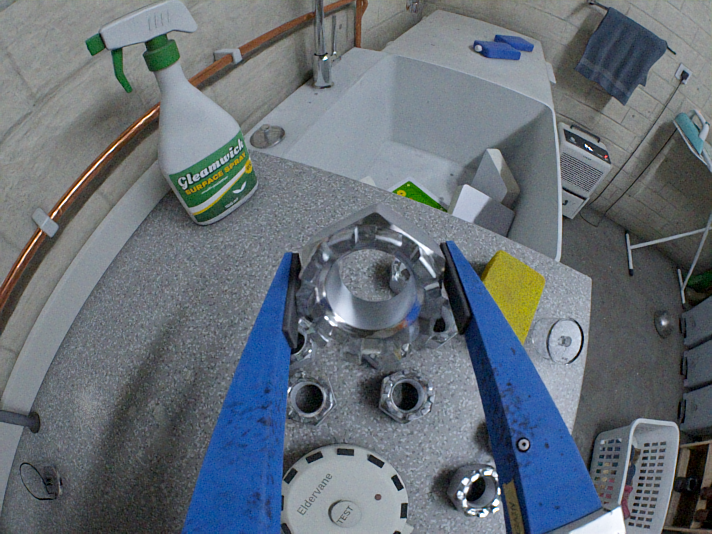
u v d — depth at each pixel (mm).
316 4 422
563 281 323
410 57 694
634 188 1253
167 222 370
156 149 358
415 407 252
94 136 255
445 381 274
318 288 98
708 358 827
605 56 761
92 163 243
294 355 255
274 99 558
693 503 546
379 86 735
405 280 289
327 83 582
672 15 430
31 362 233
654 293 1261
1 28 78
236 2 333
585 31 798
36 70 144
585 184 1232
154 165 358
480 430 249
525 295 279
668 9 424
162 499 209
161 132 245
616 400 1003
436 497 220
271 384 68
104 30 131
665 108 796
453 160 909
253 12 375
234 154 314
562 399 256
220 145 290
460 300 83
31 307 236
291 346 87
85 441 227
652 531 492
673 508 599
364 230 88
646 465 808
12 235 192
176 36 285
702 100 599
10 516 137
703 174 846
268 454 56
